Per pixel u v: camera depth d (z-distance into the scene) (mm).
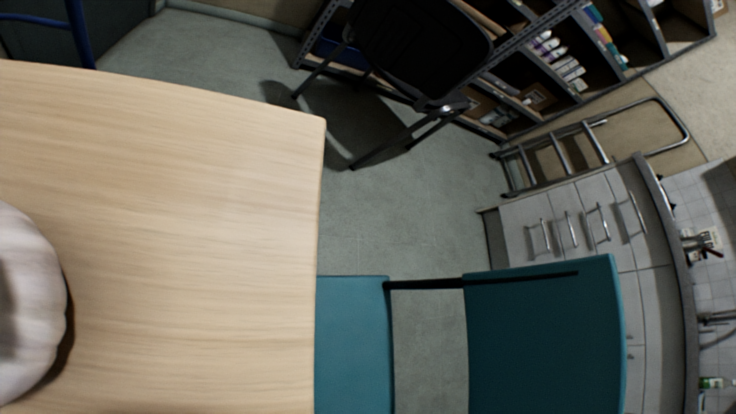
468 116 1725
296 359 120
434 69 632
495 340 280
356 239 1021
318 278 431
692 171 796
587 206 911
